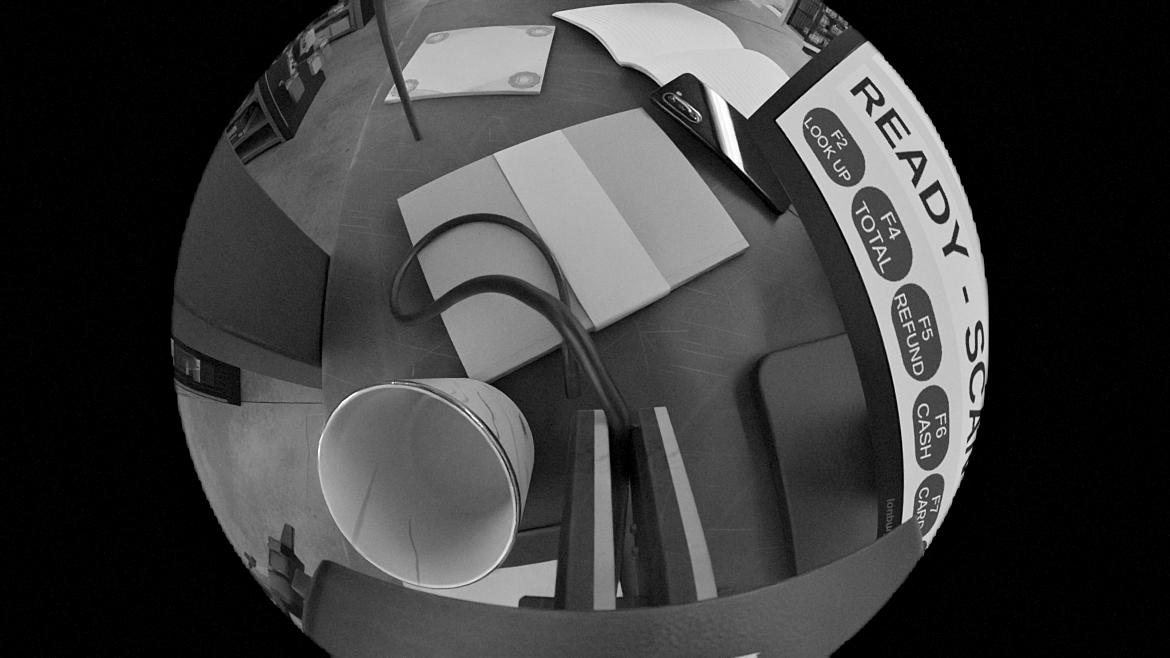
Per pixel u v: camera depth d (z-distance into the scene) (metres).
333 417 0.117
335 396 0.212
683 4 0.375
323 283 0.233
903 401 0.127
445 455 0.203
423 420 0.205
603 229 0.243
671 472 0.070
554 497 0.212
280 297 0.174
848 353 0.235
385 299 0.231
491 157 0.252
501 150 0.266
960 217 0.073
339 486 0.125
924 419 0.113
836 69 0.112
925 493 0.103
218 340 0.124
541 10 0.332
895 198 0.114
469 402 0.131
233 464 0.982
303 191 1.327
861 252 0.142
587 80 0.296
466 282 0.124
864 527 0.202
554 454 0.219
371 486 0.152
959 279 0.085
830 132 0.136
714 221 0.254
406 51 0.299
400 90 0.203
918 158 0.090
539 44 0.301
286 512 0.992
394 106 0.274
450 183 0.244
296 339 0.192
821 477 0.211
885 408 0.139
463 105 0.277
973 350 0.078
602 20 0.309
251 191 0.128
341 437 0.130
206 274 0.094
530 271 0.233
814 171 0.154
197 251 0.081
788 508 0.206
